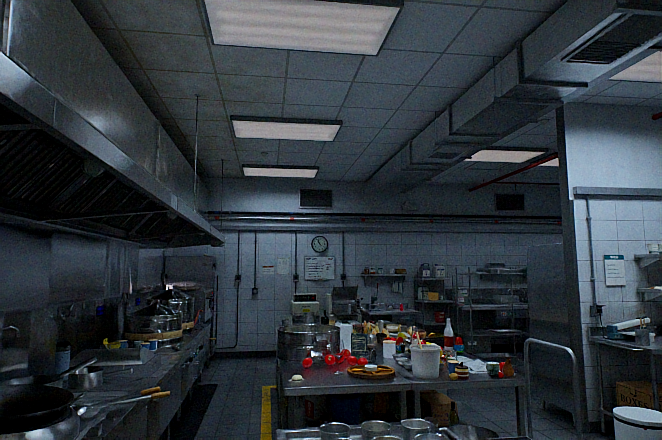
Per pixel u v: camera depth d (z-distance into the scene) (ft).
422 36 10.331
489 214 28.136
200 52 11.052
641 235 14.266
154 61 11.524
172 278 22.848
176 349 12.892
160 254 22.247
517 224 28.339
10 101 3.708
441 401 11.983
